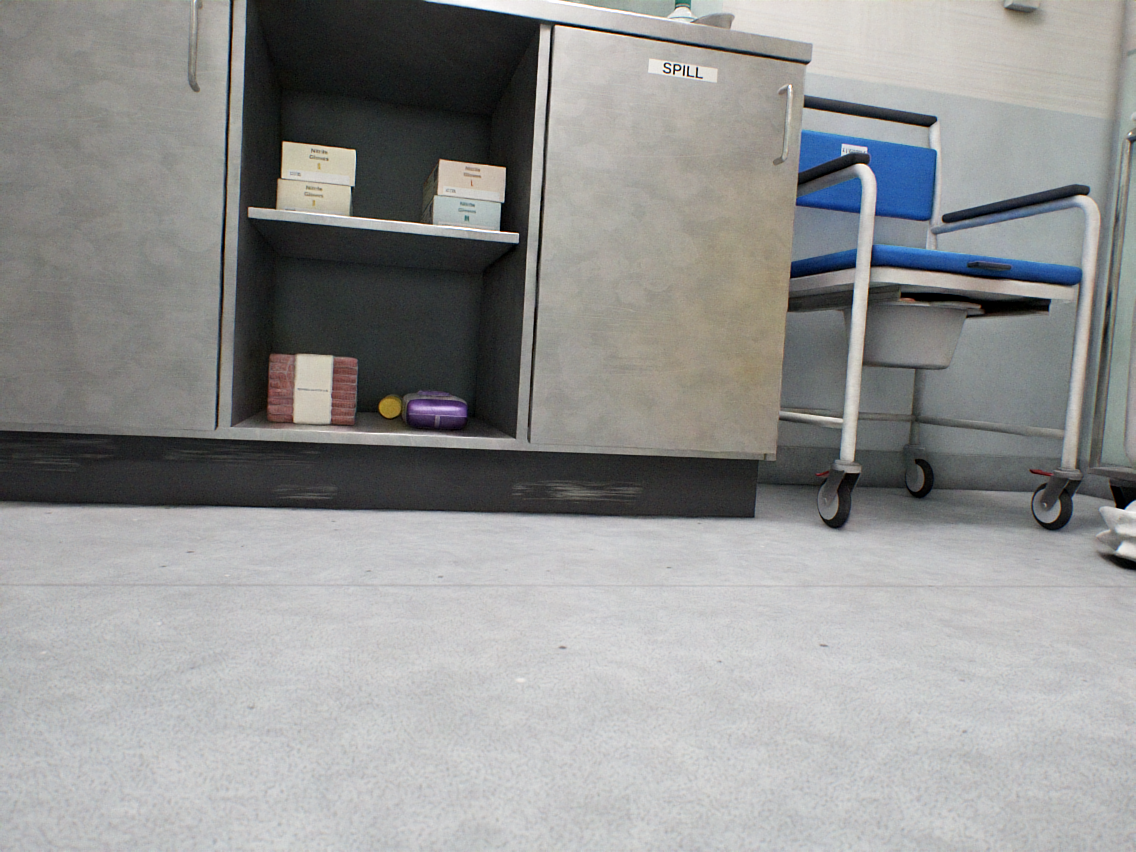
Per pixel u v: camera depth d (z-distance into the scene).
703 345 1.561
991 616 1.043
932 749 0.644
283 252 1.875
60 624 0.803
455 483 1.546
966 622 1.008
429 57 1.664
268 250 1.809
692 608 0.995
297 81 1.862
